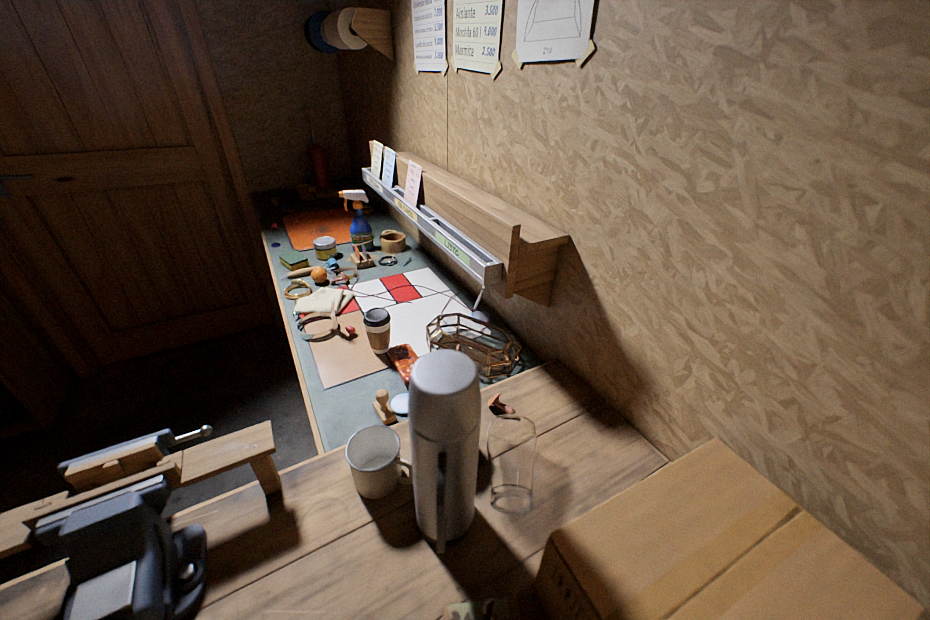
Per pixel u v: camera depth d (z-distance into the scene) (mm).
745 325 500
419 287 1209
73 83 1523
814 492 477
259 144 1874
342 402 801
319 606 472
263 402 1887
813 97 387
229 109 1749
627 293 658
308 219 1656
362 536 542
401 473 616
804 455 477
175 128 1745
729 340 523
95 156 1643
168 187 1839
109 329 1997
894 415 393
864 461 425
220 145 1798
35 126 1529
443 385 386
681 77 493
